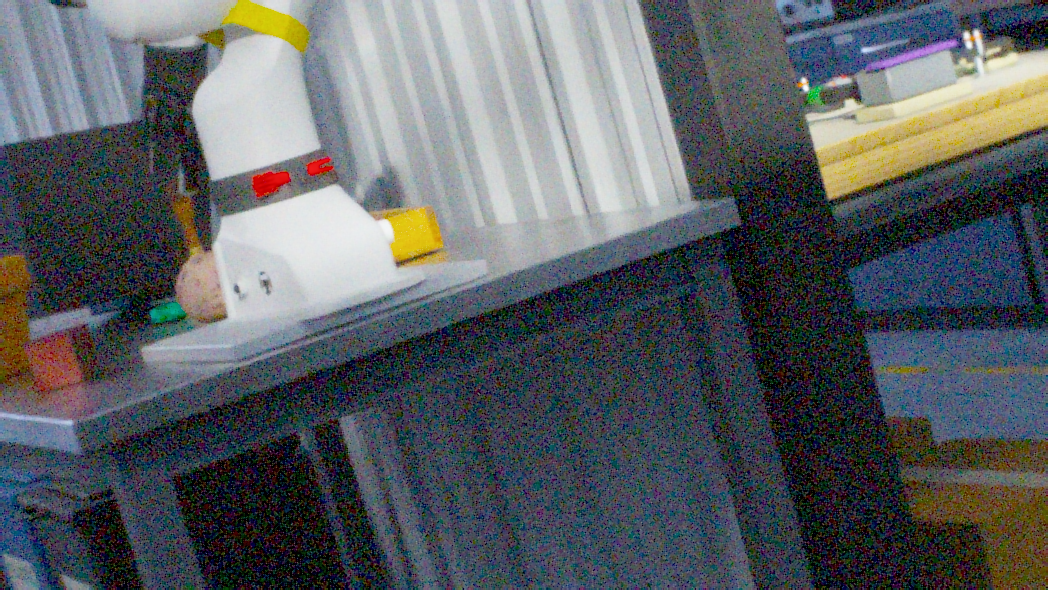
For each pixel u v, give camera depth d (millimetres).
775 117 2246
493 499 3012
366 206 3128
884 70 2601
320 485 3376
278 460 3473
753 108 2234
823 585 2316
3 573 4123
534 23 2544
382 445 3331
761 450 2260
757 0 2239
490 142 2721
